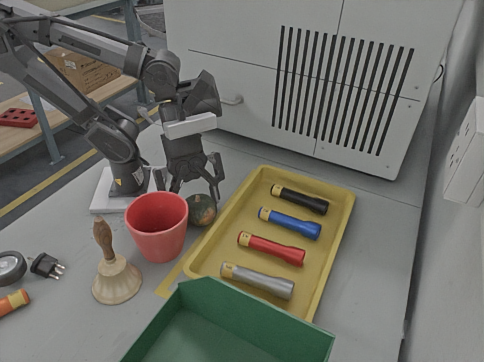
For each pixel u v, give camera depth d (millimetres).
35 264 602
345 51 708
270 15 738
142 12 2170
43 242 681
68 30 568
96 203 749
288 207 770
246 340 538
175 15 842
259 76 827
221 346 532
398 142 760
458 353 371
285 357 509
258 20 756
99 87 2552
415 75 673
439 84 1310
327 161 913
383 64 689
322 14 691
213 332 548
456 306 425
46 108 2292
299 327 451
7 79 3069
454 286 457
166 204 671
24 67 596
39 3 1819
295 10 710
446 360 398
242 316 504
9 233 696
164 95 628
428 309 541
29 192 1967
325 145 847
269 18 743
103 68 2533
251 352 526
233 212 723
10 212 1846
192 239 697
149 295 599
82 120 663
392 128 749
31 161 2187
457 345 381
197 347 529
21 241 681
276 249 646
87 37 576
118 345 532
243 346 532
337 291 615
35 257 653
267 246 652
